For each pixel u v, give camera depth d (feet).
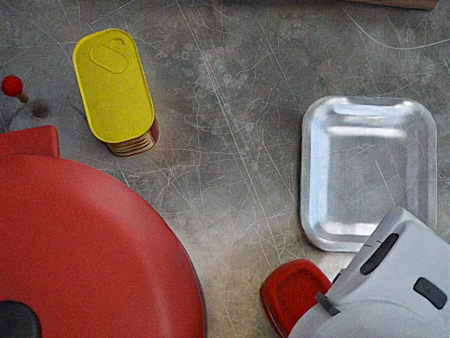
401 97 2.538
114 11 2.592
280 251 2.467
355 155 2.501
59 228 1.914
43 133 2.102
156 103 2.542
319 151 2.485
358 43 2.567
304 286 1.916
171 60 2.564
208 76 2.554
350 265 1.797
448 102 2.534
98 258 1.902
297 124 2.528
